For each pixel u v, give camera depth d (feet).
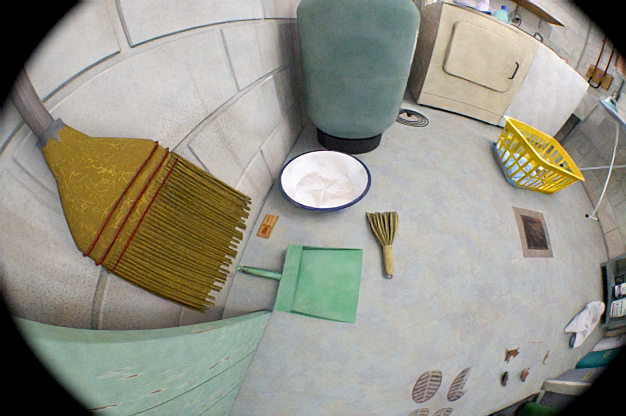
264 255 1.826
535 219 1.928
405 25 0.899
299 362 1.191
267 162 2.001
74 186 0.224
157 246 0.584
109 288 0.419
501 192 2.239
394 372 1.079
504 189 2.273
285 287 1.469
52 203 0.195
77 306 0.209
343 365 1.170
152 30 0.278
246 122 1.399
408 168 2.481
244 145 1.477
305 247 1.770
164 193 0.613
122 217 0.419
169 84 0.580
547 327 0.910
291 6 1.093
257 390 0.946
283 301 1.397
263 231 1.951
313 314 1.483
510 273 1.536
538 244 1.696
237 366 0.853
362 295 1.586
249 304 1.527
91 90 0.220
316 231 1.977
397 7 0.713
